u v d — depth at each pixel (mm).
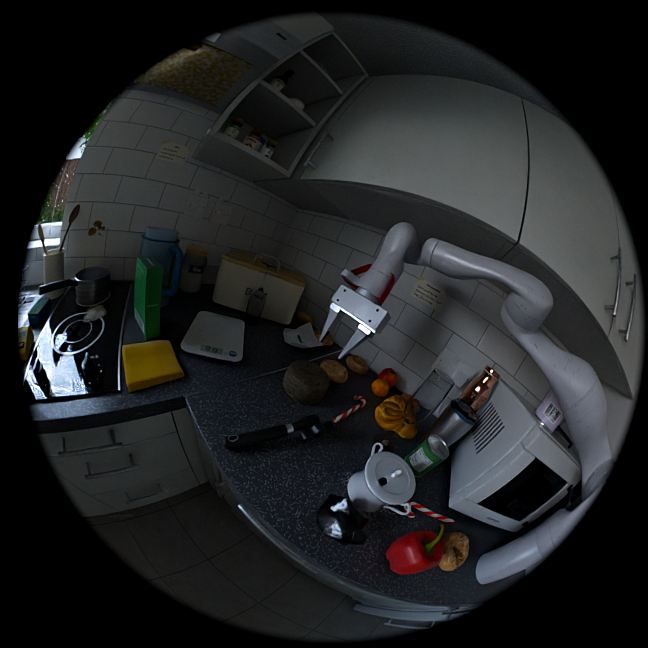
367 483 187
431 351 567
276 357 494
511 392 272
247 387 347
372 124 286
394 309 634
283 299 650
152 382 206
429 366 572
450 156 211
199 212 480
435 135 211
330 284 776
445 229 341
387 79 195
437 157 228
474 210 216
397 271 368
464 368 475
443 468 319
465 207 225
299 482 211
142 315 252
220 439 215
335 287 763
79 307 132
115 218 213
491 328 444
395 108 235
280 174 427
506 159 134
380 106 255
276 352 516
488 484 157
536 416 171
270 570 255
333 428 320
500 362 425
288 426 275
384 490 177
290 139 417
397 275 373
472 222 239
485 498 152
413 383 604
